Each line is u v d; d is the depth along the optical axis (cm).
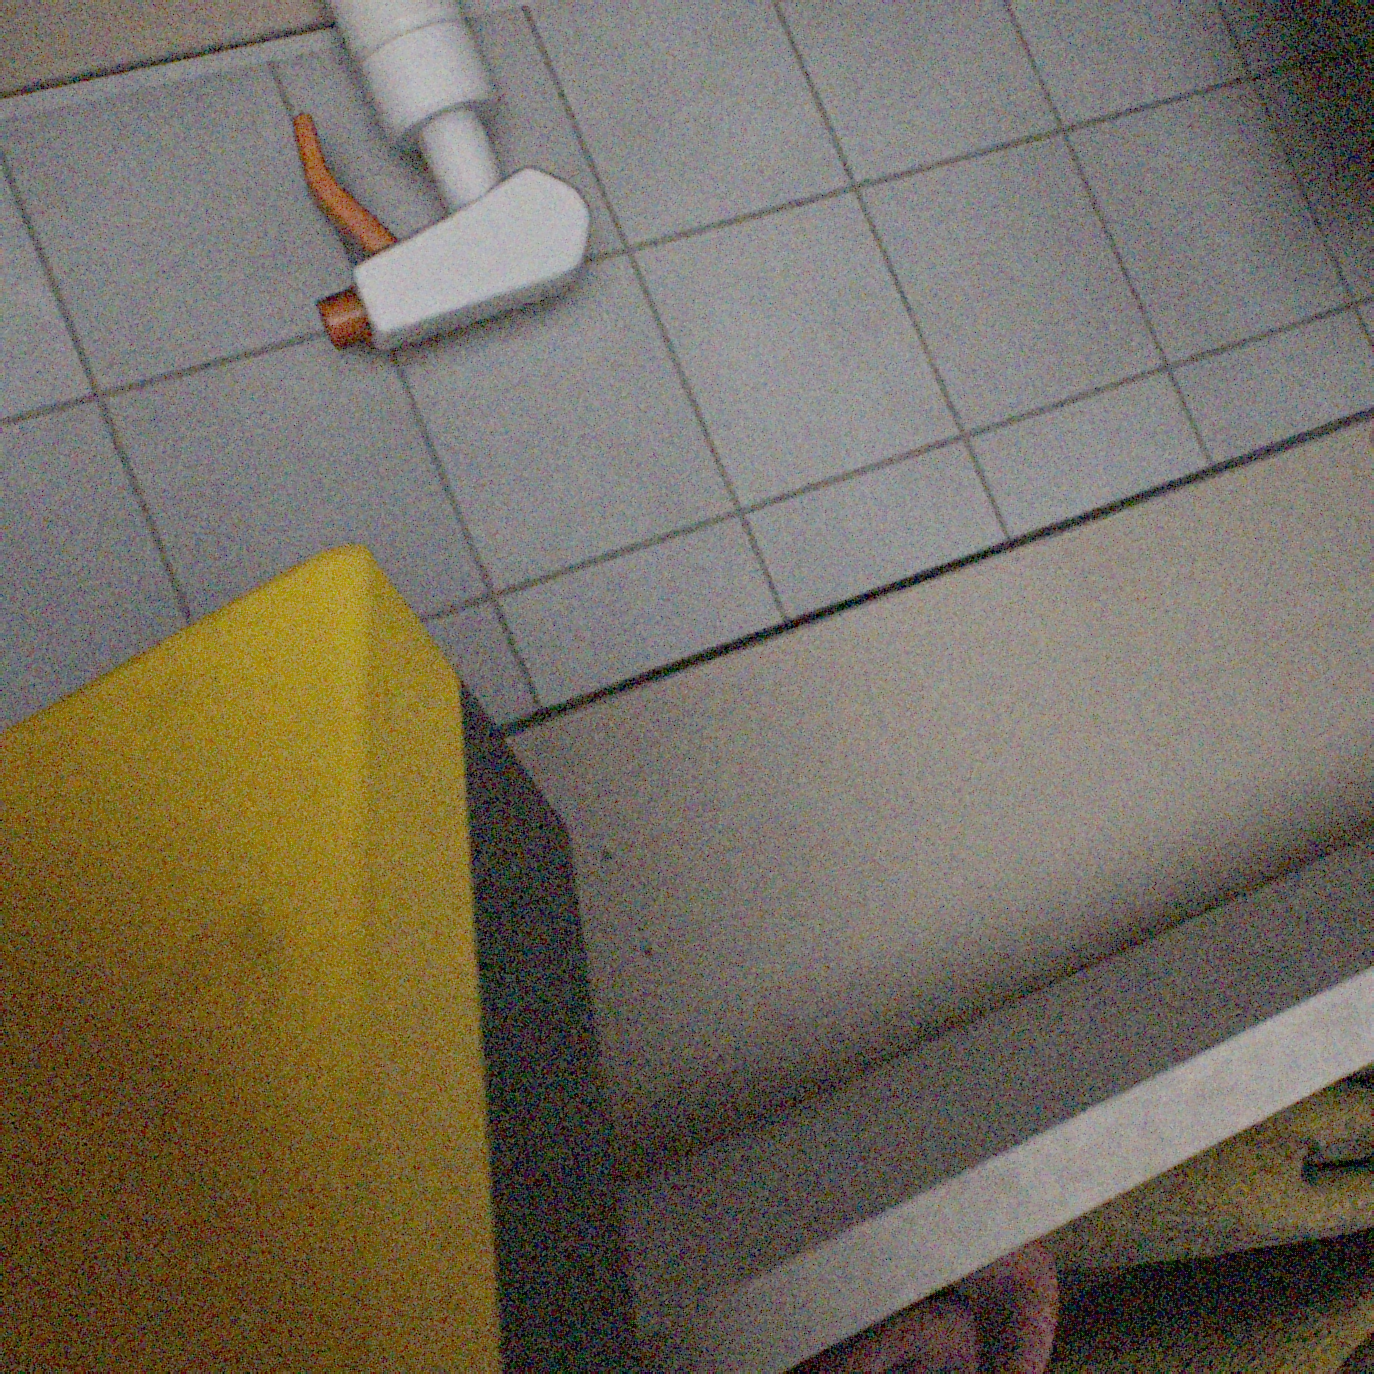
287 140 93.4
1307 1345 64.2
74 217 89.4
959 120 105.5
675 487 96.2
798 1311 51.7
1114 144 108.4
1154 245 108.0
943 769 98.9
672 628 94.7
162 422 88.9
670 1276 57.2
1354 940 66.6
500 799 5.1
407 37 77.0
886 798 97.6
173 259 90.5
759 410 98.4
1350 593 108.8
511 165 96.8
